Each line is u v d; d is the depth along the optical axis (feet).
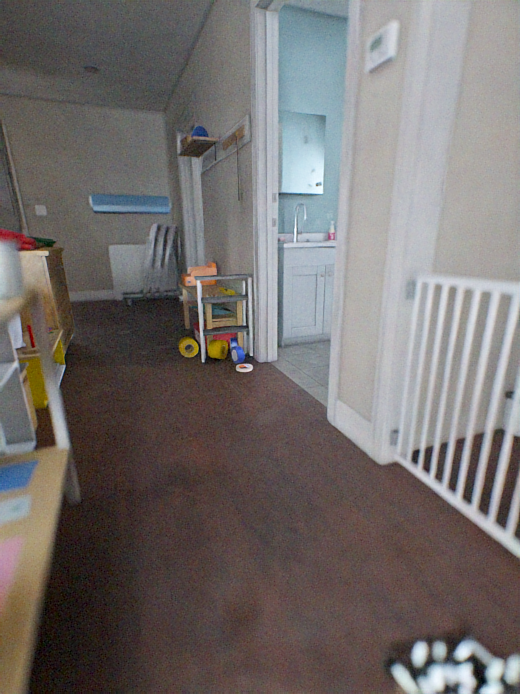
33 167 15.379
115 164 16.362
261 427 5.858
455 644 2.797
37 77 12.955
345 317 5.292
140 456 5.140
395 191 4.024
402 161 3.907
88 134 15.724
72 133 15.524
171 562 3.485
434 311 4.601
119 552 3.606
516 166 4.405
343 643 2.799
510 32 3.873
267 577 3.320
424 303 4.355
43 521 3.027
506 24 3.831
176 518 4.014
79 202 16.279
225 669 2.647
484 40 3.793
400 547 3.621
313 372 8.149
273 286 8.378
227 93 8.701
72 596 3.191
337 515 4.026
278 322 9.895
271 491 4.406
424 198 3.937
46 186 15.707
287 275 9.267
